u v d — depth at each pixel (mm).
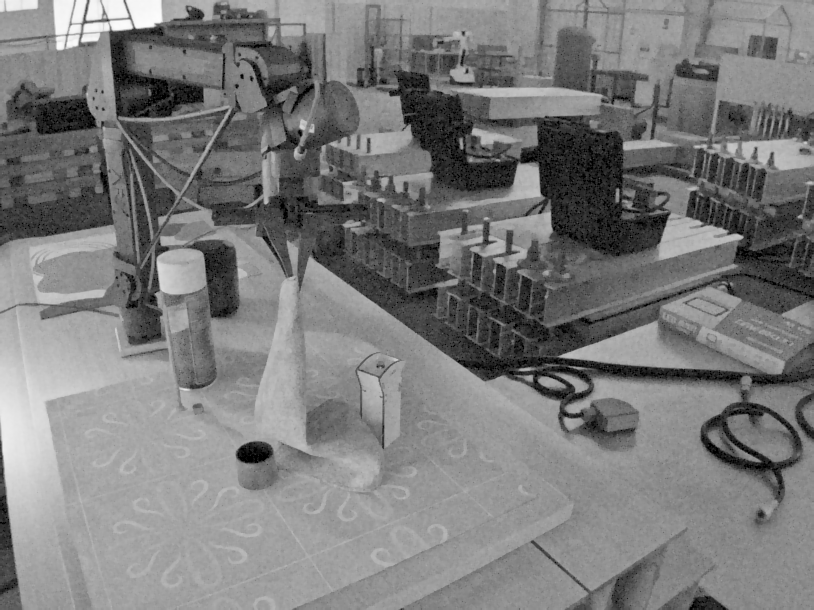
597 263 2887
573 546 657
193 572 573
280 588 563
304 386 680
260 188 2813
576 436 1422
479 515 663
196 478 698
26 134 4609
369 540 626
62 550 581
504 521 657
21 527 634
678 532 673
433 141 4018
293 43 9634
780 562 1058
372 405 750
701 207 5033
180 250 828
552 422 1471
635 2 14444
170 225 1522
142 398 839
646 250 3082
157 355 948
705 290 2072
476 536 636
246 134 5982
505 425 859
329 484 697
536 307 2772
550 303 2672
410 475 721
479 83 15342
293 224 701
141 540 604
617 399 1489
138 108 818
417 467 734
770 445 1387
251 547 608
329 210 710
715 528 1147
